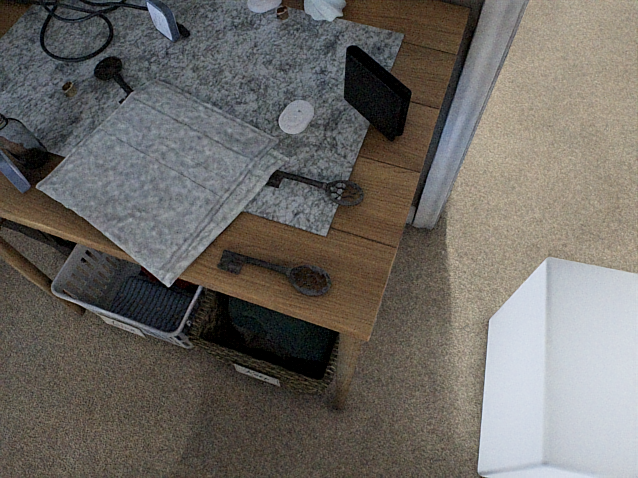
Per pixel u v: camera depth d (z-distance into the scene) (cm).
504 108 168.9
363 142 68.8
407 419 121.9
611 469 80.0
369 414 122.5
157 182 63.6
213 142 66.5
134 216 61.5
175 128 67.6
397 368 127.8
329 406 123.4
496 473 104.0
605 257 142.5
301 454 118.2
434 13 81.4
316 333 115.6
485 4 80.7
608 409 84.5
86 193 63.0
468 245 144.4
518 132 164.0
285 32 78.8
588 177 155.6
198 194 62.7
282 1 82.8
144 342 131.0
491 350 124.7
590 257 142.5
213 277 59.3
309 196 64.3
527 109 168.8
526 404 93.4
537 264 141.5
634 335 90.6
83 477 115.6
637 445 81.7
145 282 136.0
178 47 77.3
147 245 59.6
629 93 172.5
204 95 72.5
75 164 65.1
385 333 132.1
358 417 122.1
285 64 75.5
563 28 188.1
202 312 112.1
